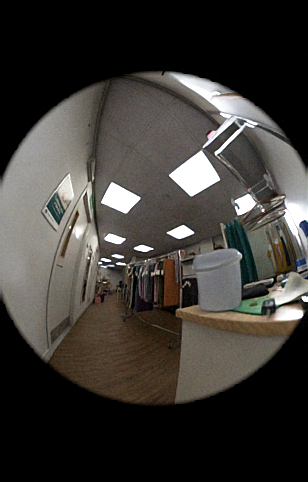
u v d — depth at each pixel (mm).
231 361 105
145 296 1676
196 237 3058
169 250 4193
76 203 1024
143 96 429
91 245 2454
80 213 1366
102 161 1076
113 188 1524
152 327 1745
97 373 374
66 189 697
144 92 390
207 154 965
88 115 413
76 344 684
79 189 987
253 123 165
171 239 3242
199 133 750
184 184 1441
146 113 598
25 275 328
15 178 164
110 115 571
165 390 291
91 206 1690
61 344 551
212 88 127
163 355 811
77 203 1034
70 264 1277
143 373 494
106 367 488
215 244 2876
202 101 314
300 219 298
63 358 370
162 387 325
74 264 1459
